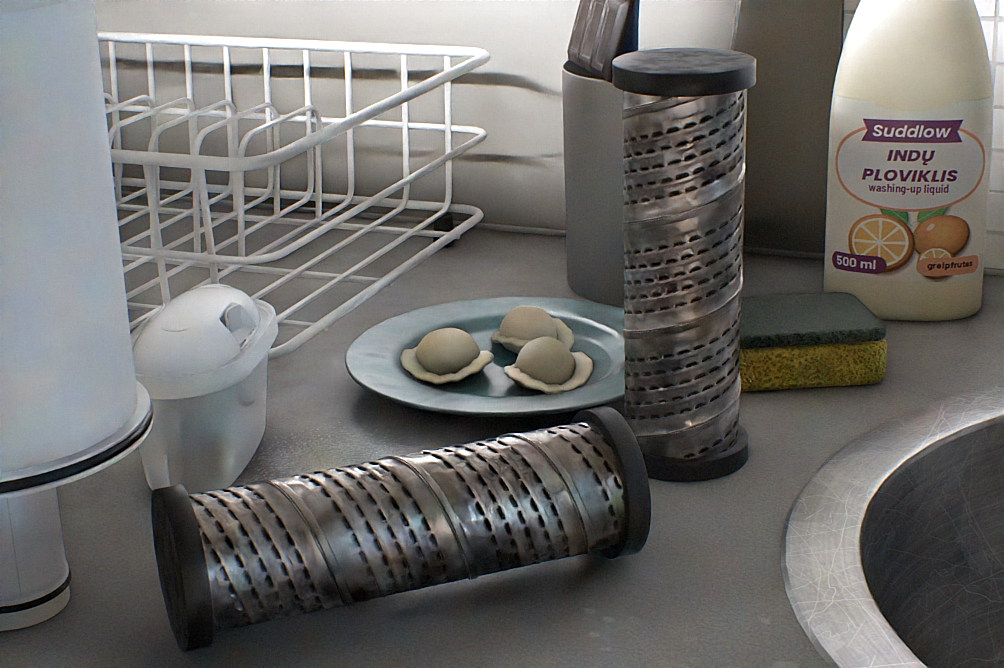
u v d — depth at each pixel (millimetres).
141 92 1198
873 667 591
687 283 716
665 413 739
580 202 962
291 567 605
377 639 623
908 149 896
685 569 667
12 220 558
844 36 993
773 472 750
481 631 627
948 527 789
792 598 641
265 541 603
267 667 607
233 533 601
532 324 870
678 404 735
